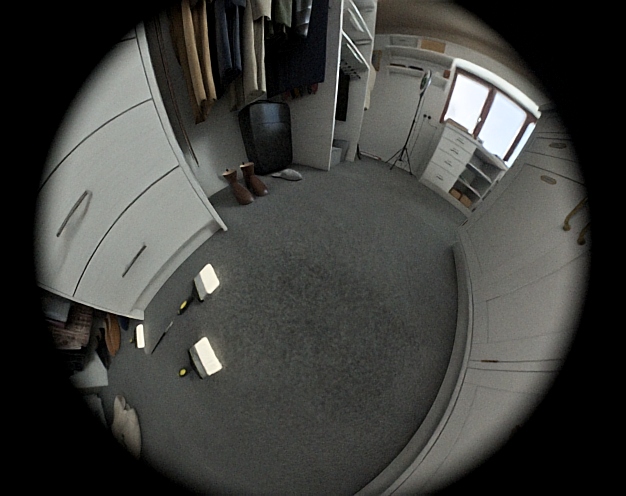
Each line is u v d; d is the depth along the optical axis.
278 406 0.103
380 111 0.940
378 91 0.681
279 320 0.253
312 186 0.668
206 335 0.191
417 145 0.982
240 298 0.278
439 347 0.152
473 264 0.199
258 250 0.380
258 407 0.091
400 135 1.053
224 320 0.232
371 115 1.074
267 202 0.557
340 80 0.389
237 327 0.227
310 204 0.546
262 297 0.287
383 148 1.395
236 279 0.311
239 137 0.560
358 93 0.505
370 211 0.534
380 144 1.375
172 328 0.161
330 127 0.567
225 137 0.482
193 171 0.447
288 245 0.397
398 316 0.249
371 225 0.471
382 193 0.676
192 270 0.309
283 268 0.344
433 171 0.819
